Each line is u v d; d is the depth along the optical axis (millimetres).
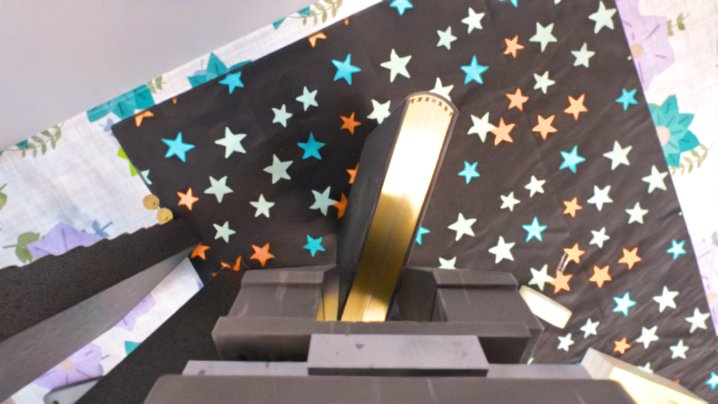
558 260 375
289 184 344
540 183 361
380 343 67
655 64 351
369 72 334
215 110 330
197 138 333
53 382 360
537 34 339
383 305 154
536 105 349
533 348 79
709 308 395
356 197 239
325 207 350
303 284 87
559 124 353
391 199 147
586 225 371
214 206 343
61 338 220
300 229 352
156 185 337
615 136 359
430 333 70
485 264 370
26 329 156
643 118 358
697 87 358
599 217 371
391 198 147
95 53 247
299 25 325
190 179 338
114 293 232
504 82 343
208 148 335
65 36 217
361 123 341
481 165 354
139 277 252
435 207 357
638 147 362
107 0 204
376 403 56
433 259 366
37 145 325
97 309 232
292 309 80
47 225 337
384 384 59
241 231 349
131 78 304
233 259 350
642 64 350
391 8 327
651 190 370
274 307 81
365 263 151
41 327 170
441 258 366
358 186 251
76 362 358
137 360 187
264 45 325
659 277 386
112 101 324
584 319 387
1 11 178
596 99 352
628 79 351
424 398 57
